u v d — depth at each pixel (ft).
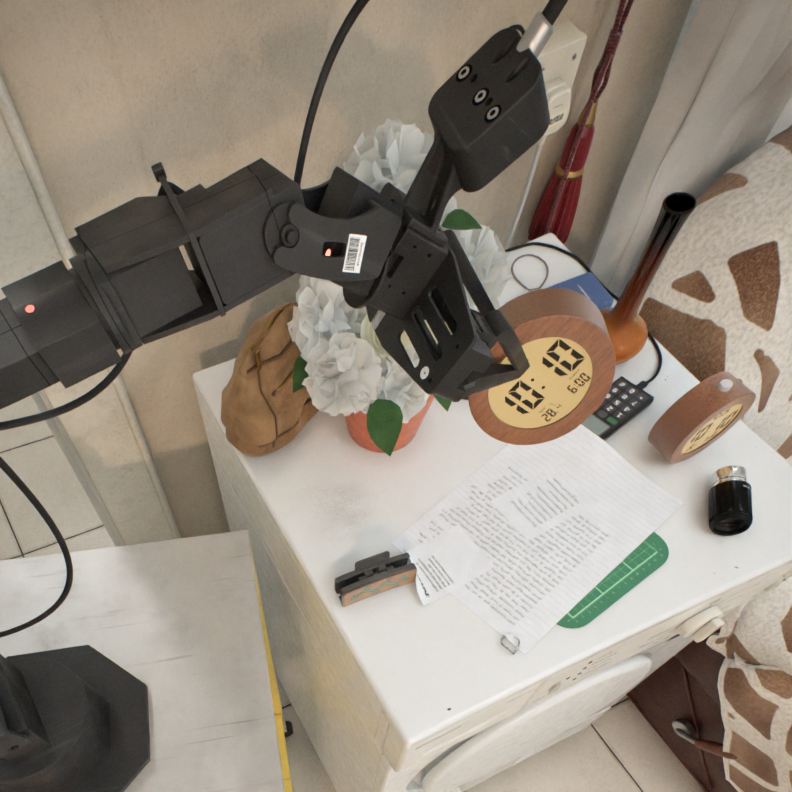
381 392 2.338
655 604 2.630
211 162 2.814
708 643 3.995
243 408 2.712
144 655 2.560
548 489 2.864
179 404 3.686
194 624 2.619
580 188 3.626
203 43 2.528
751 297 3.355
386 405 2.222
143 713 2.428
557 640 2.560
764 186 3.366
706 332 3.446
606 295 3.287
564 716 3.590
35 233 2.666
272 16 2.568
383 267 1.337
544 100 1.180
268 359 2.675
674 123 3.337
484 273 2.443
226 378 3.146
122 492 3.943
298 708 5.068
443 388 1.372
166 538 4.483
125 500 4.008
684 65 3.185
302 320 2.292
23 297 1.178
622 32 3.143
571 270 3.440
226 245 1.170
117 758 2.356
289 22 2.605
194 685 2.506
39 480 6.411
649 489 2.860
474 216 3.647
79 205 2.719
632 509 2.812
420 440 2.991
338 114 2.913
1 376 1.150
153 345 3.325
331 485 2.883
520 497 2.847
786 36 3.164
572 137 3.429
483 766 3.805
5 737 1.901
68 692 2.211
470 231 2.484
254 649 2.572
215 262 1.178
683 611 2.653
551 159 3.621
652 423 3.021
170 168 2.762
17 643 2.581
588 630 2.580
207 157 2.794
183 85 2.586
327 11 2.639
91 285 1.139
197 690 2.497
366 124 2.999
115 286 1.160
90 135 2.571
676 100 3.271
